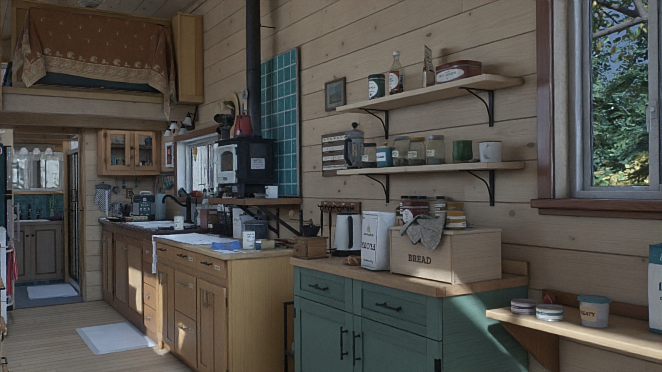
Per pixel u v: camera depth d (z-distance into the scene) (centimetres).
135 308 528.3
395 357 228.1
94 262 657.9
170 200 638.4
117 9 626.9
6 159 547.0
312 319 283.2
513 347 225.6
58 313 594.8
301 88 385.5
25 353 451.0
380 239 242.7
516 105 234.4
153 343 474.8
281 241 411.9
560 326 182.3
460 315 211.3
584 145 222.8
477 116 252.4
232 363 335.8
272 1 421.0
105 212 664.4
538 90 223.0
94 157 658.5
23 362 427.6
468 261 213.1
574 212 210.5
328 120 356.9
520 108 232.7
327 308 269.7
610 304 198.8
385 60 307.7
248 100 404.6
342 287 260.2
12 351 456.9
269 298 348.1
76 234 788.2
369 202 321.0
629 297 194.8
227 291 336.1
